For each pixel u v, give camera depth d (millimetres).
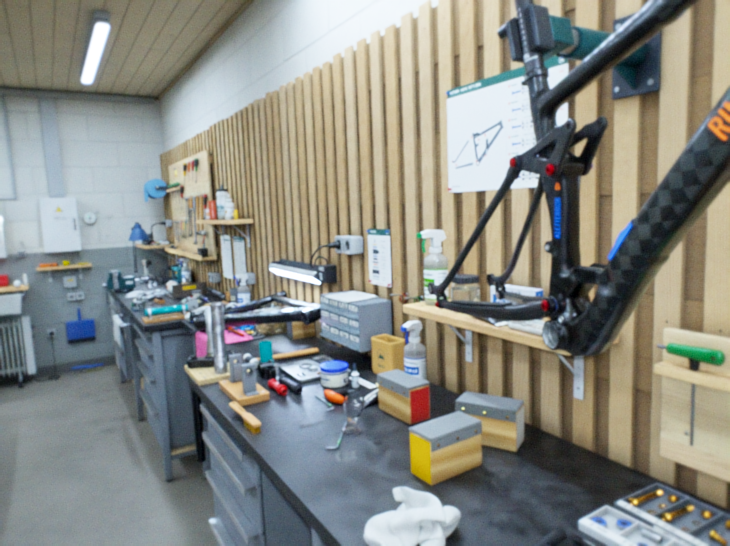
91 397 4453
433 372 1745
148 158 5410
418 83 1697
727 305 961
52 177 4960
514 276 1398
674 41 996
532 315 938
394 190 1838
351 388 1727
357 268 2114
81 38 3533
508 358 1471
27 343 4805
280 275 2852
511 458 1216
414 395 1421
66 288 5131
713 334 986
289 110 2533
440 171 1639
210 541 2440
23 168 4872
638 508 997
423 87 1648
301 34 2469
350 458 1247
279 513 1521
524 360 1396
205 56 3848
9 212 4846
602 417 1230
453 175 1566
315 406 1583
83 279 5200
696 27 978
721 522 945
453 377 1658
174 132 4960
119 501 2813
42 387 4770
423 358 1671
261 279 3105
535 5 872
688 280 1033
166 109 5164
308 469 1203
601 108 1153
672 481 1081
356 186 2061
